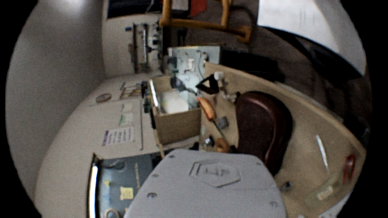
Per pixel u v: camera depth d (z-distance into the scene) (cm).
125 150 75.5
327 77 41.0
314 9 6.6
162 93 176.8
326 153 10.7
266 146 22.4
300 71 67.3
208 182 6.1
